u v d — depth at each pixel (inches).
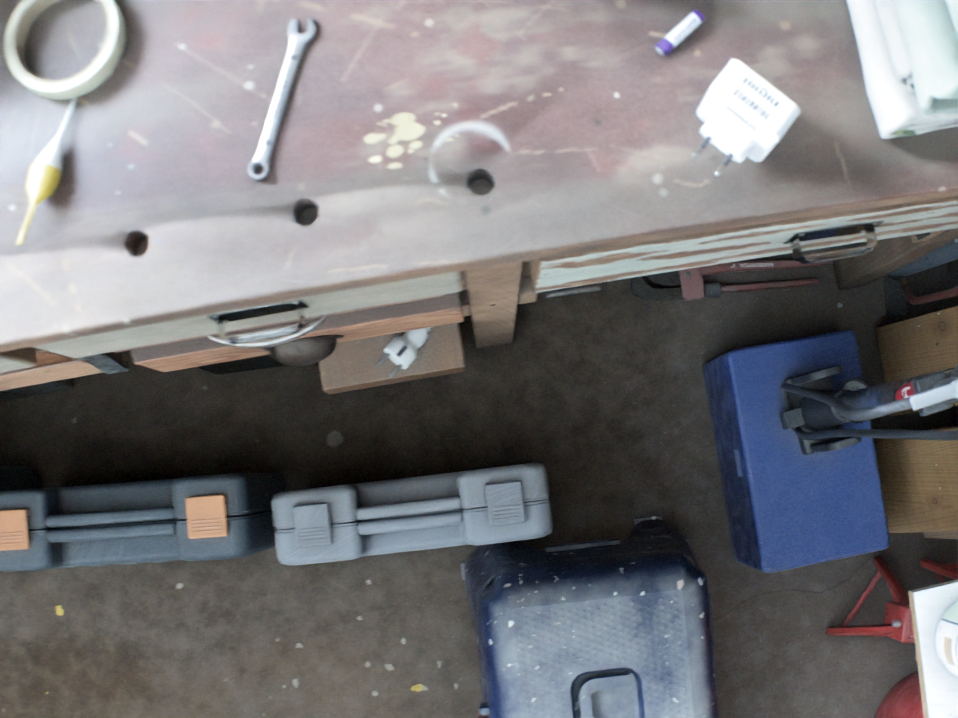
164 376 64.64
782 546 56.38
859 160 30.48
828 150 30.51
